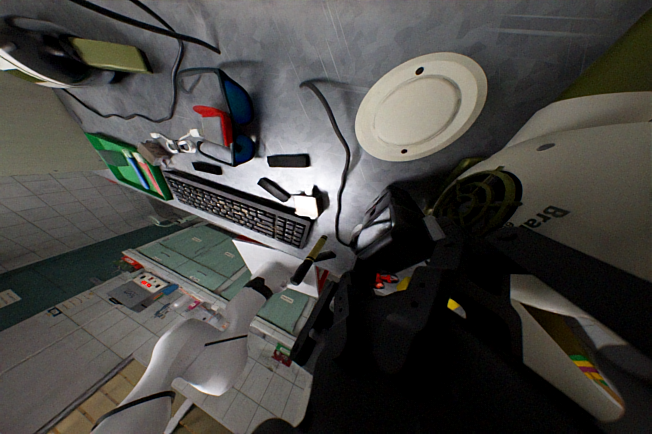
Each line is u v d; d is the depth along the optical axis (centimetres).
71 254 181.5
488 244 5.7
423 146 14.2
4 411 91.1
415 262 9.4
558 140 8.0
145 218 257.3
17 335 117.9
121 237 216.5
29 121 35.5
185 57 20.6
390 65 14.2
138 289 136.2
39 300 139.5
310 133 20.5
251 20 15.9
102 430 23.6
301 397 119.0
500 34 11.3
